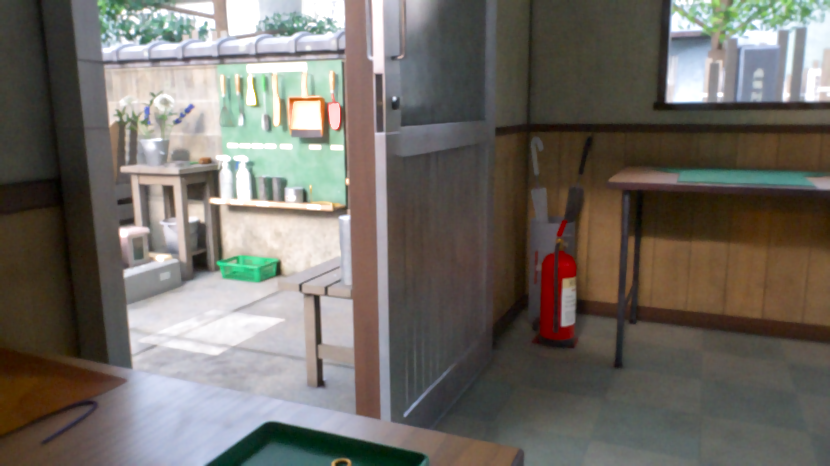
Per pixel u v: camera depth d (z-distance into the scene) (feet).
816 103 8.570
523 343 9.083
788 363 8.302
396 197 5.564
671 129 9.336
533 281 9.749
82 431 1.847
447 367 7.112
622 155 9.682
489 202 8.033
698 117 9.192
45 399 2.039
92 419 1.918
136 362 8.531
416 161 5.967
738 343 9.008
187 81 13.068
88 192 2.732
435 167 6.428
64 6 2.602
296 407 1.983
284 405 1.997
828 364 8.258
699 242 9.467
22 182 2.648
